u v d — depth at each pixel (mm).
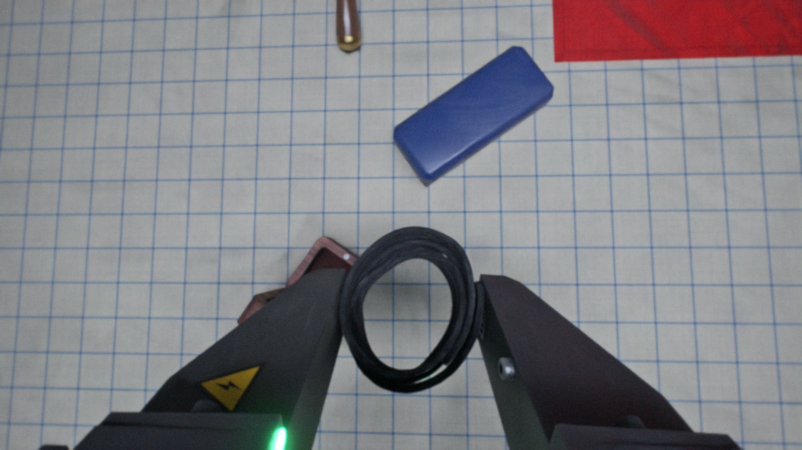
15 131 302
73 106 301
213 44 298
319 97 290
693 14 278
